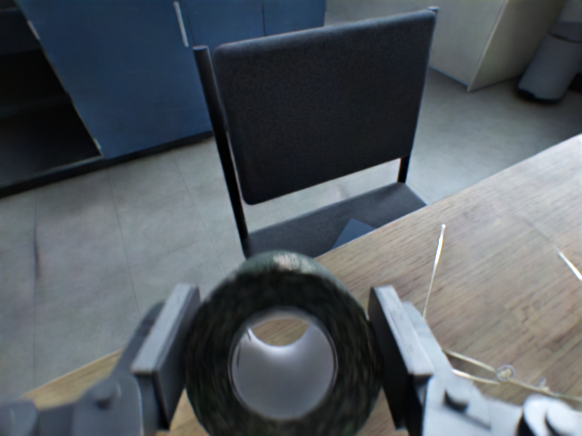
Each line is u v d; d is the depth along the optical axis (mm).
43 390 214
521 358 225
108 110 1312
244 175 533
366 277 270
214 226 1283
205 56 430
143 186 1445
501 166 1519
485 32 1787
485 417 65
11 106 1189
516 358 225
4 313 1041
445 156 1573
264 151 520
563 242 293
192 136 1642
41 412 70
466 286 264
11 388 892
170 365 84
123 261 1174
